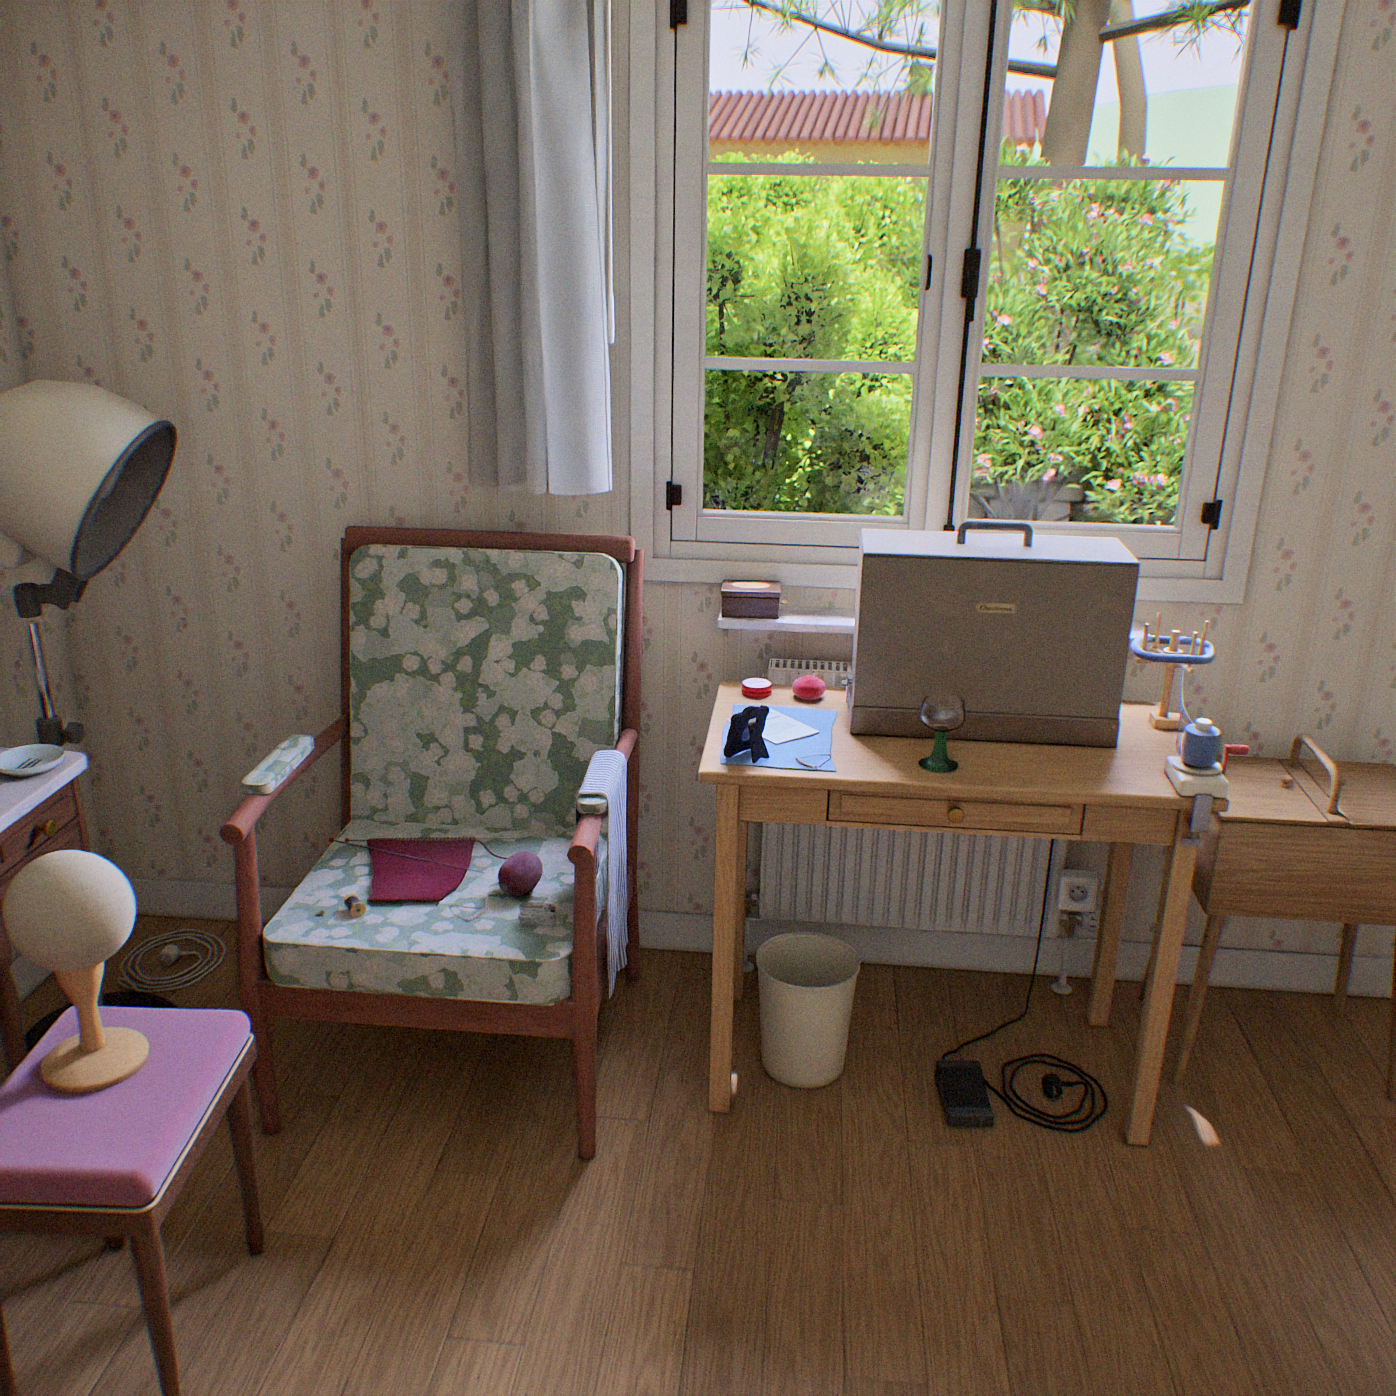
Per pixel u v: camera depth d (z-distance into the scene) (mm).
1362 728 2761
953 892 2884
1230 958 2966
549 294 2413
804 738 2415
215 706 3023
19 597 2376
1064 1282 2157
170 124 2584
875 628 2363
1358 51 2331
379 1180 2361
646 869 3055
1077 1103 2593
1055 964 3018
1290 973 2964
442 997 2310
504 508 2787
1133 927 2978
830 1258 2199
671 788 2976
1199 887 2547
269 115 2559
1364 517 2610
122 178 2630
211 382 2758
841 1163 2421
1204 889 2515
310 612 2917
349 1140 2461
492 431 2657
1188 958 2977
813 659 2833
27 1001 2876
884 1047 2759
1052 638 2335
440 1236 2234
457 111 2334
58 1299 2094
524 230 2478
